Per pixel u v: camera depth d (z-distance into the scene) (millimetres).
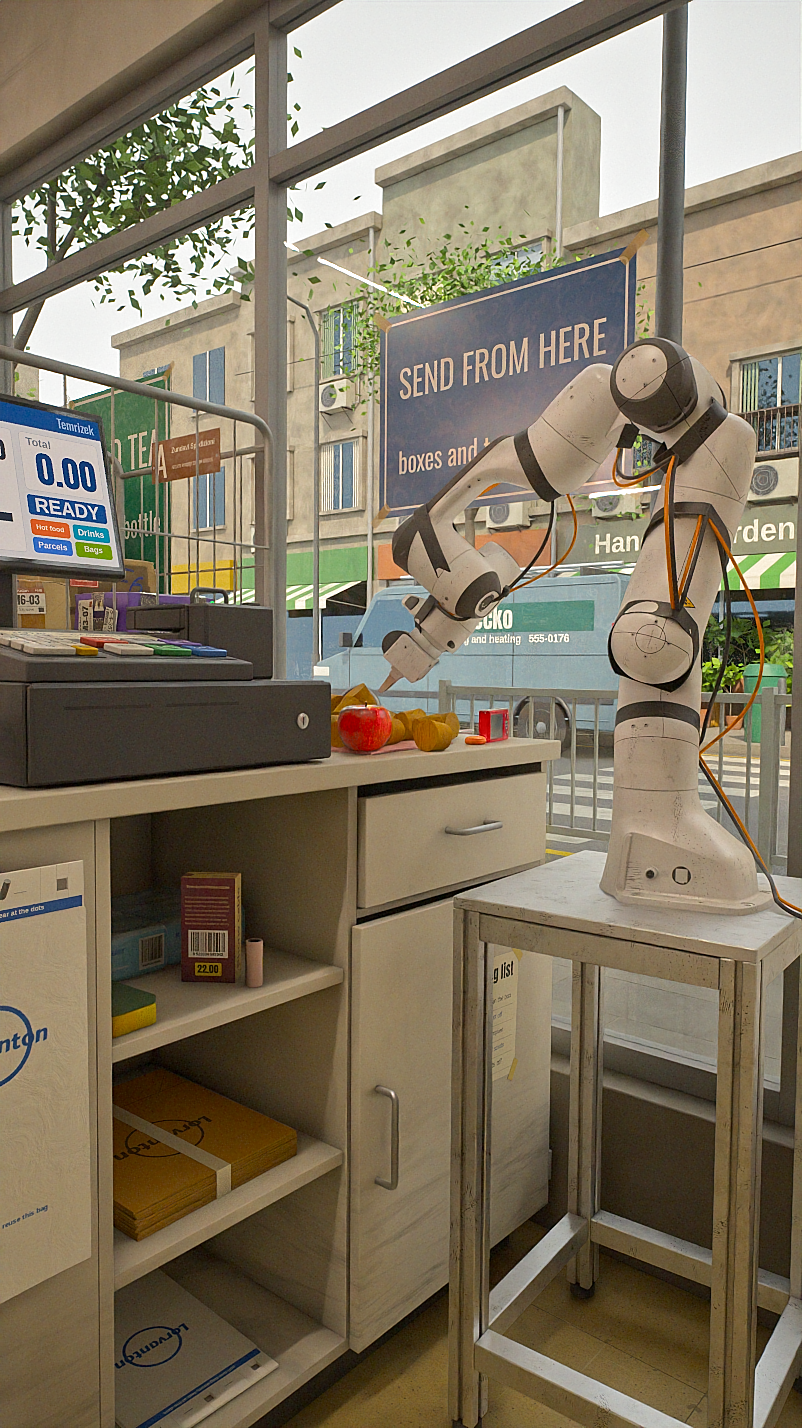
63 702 942
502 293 1832
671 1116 1571
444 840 1397
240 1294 1387
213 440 2180
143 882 1539
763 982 1037
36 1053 903
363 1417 1299
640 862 1222
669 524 1110
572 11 1692
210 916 1206
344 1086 1280
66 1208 932
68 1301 971
